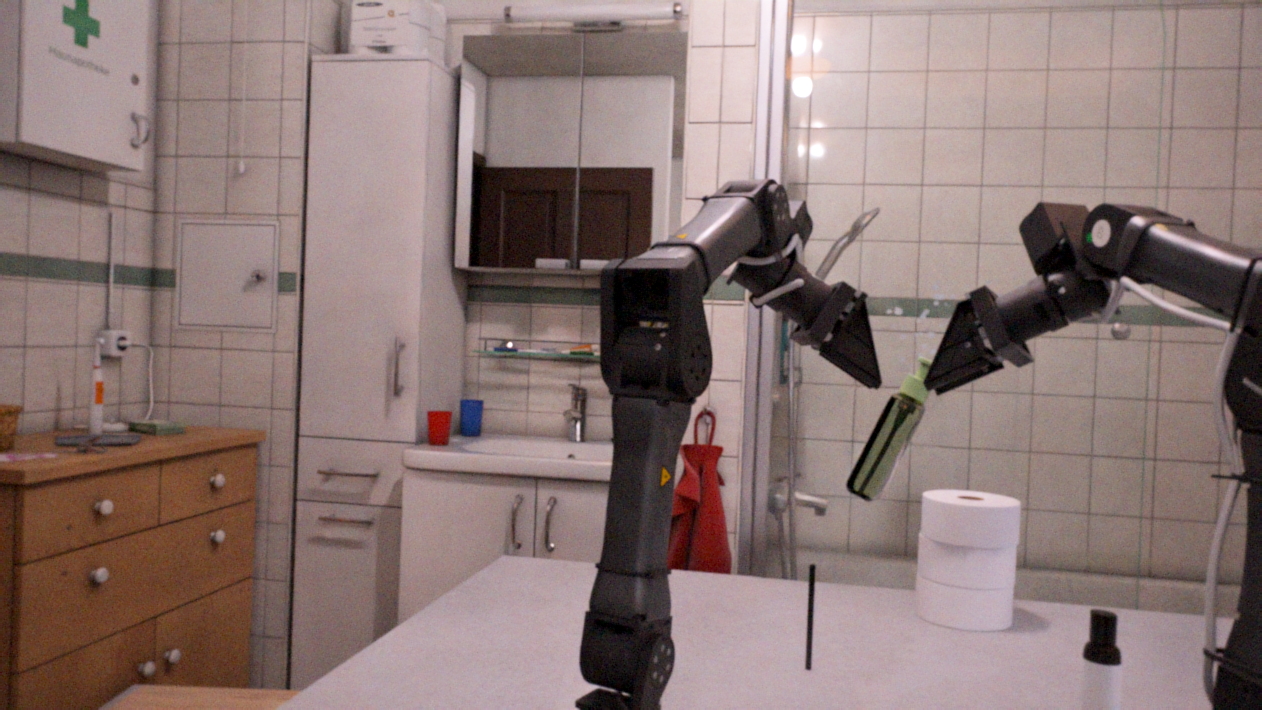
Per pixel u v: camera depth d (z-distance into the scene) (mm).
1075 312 982
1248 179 2411
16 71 1970
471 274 2780
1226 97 2418
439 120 2526
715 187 1906
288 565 2526
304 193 2525
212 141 2556
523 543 2290
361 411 2485
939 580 1473
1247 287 752
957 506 1452
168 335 2584
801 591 1638
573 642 1324
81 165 2257
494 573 1676
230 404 2553
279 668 2535
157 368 2591
